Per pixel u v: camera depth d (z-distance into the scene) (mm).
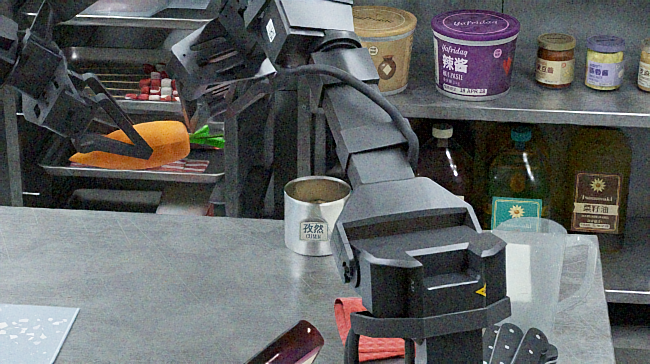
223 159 3340
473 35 3209
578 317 1810
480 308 1023
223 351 1731
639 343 3461
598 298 1853
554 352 1710
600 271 1918
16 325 1776
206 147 3384
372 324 1024
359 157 1119
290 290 1865
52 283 1877
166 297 1847
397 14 3340
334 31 1184
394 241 1065
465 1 3583
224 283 1881
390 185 1098
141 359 1714
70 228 2017
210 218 2049
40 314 1800
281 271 1911
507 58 3261
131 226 2025
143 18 3017
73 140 1366
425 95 3310
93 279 1887
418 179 1106
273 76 1372
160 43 3697
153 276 1896
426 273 1030
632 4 3547
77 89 1428
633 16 3558
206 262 1932
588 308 1830
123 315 1805
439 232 1082
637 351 3428
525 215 3352
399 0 3597
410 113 3269
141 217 2050
